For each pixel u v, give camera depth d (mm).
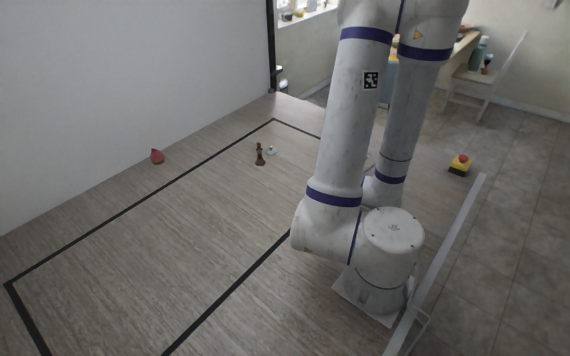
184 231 1144
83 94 1159
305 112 1799
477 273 1981
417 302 925
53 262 1052
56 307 931
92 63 1139
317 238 809
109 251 1082
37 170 1145
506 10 3168
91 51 1120
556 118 3357
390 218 794
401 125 836
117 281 993
